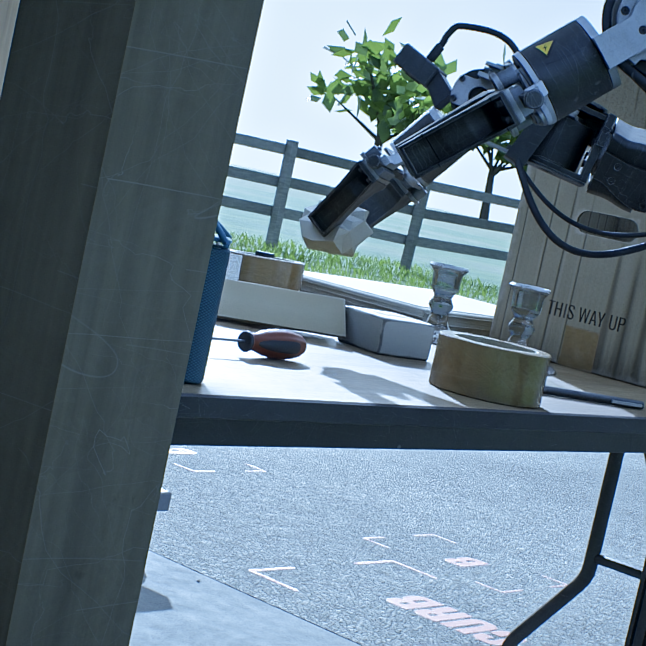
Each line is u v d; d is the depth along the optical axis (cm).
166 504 355.3
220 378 120.6
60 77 83.0
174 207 85.0
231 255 193.2
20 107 84.9
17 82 85.2
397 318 165.3
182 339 87.6
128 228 82.8
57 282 82.1
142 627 308.5
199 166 85.7
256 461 509.8
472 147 110.7
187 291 87.0
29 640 83.9
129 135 81.5
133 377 85.4
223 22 84.7
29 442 82.6
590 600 414.8
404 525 459.8
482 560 435.4
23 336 83.4
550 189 201.6
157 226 84.3
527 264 202.9
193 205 86.0
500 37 156.4
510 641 275.6
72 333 81.5
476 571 420.4
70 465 83.4
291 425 127.8
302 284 215.5
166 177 84.1
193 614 324.8
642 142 151.8
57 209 82.4
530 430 154.7
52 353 81.9
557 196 201.0
